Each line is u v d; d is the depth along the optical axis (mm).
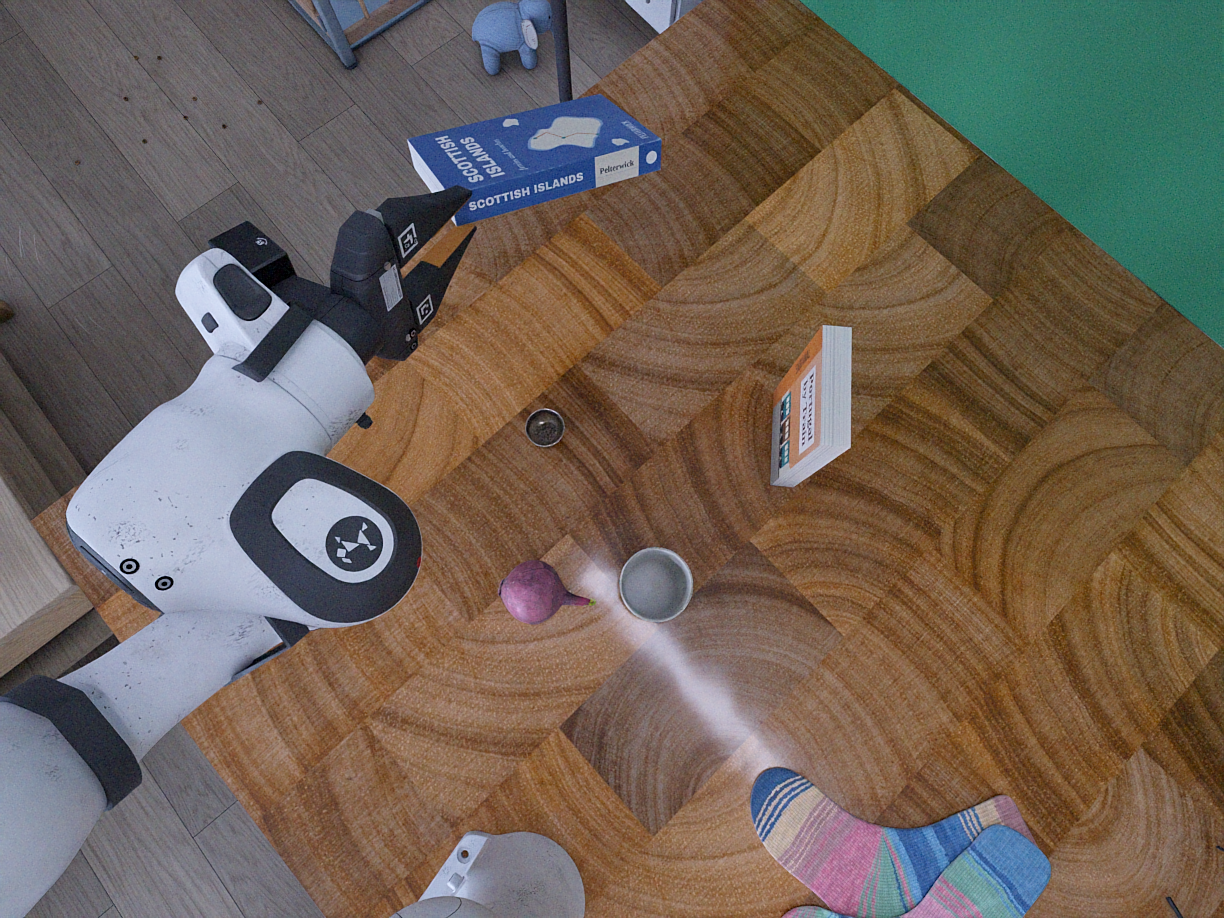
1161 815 739
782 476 770
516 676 766
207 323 390
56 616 1150
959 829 727
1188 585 798
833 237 902
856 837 725
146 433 349
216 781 1392
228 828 1371
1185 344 871
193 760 1401
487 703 759
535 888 629
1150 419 846
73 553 794
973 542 808
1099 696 767
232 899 1341
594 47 1833
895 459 831
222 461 353
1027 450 835
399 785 738
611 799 737
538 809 734
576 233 900
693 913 712
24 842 292
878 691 766
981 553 805
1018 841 717
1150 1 678
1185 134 736
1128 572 801
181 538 340
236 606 365
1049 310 880
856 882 714
